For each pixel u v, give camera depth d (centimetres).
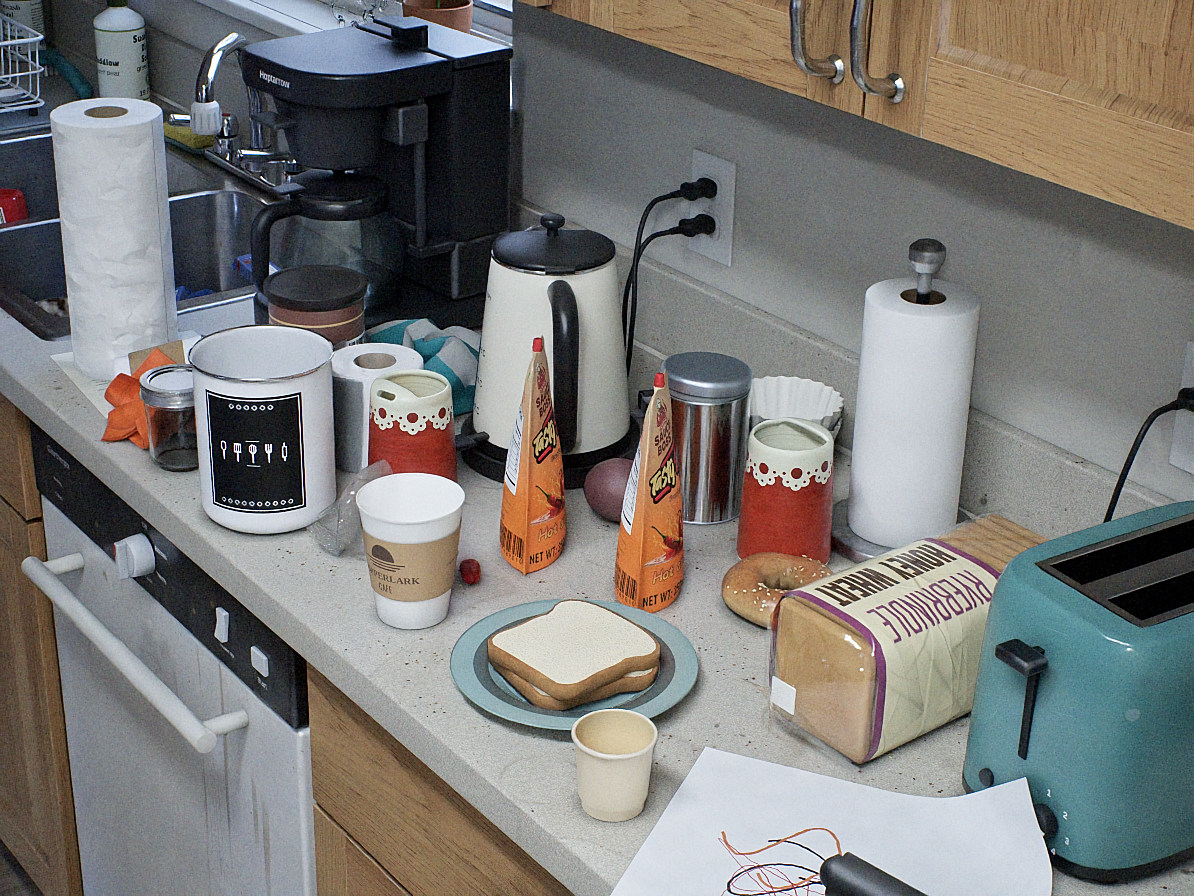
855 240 195.9
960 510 187.5
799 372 204.3
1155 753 134.0
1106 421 175.3
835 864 122.5
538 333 187.6
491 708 154.0
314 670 174.4
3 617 246.2
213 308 233.2
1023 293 179.6
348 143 212.6
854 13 134.1
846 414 200.0
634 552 169.1
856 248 196.0
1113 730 133.0
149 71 315.7
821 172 197.5
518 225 240.2
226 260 275.5
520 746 152.3
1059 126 128.1
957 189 183.1
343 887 180.7
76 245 207.6
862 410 177.9
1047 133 129.0
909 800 146.8
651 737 144.1
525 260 186.4
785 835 142.7
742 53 151.3
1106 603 135.5
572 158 231.4
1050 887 136.5
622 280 225.6
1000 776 142.2
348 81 206.2
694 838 142.2
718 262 214.1
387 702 159.0
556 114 231.9
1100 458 176.9
